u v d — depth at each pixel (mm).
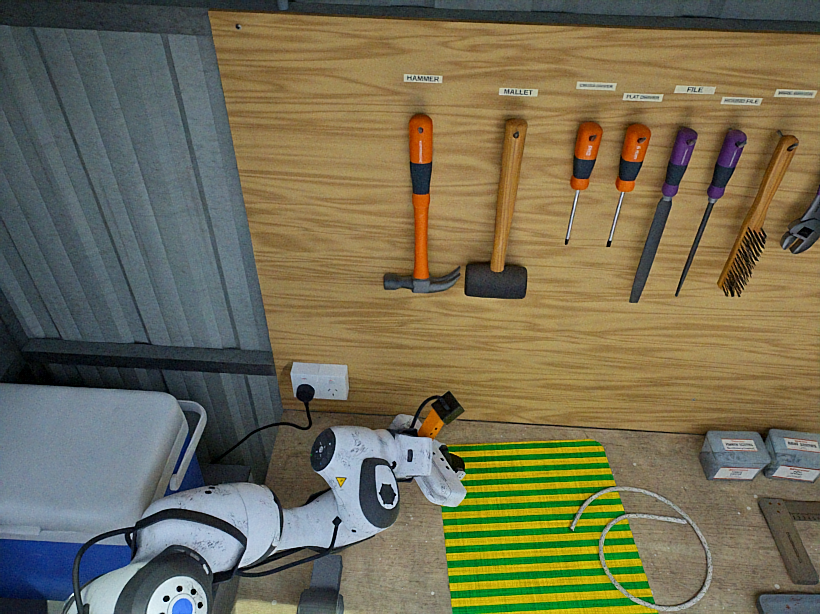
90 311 1403
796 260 1136
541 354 1334
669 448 1453
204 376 1530
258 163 1065
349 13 910
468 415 1485
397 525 1305
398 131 1012
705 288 1191
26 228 1257
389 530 1296
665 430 1480
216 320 1418
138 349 1447
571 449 1443
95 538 748
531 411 1462
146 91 1055
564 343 1308
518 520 1316
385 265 1197
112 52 1009
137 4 918
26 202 1214
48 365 1532
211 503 823
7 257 1328
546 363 1351
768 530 1315
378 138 1022
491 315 1267
